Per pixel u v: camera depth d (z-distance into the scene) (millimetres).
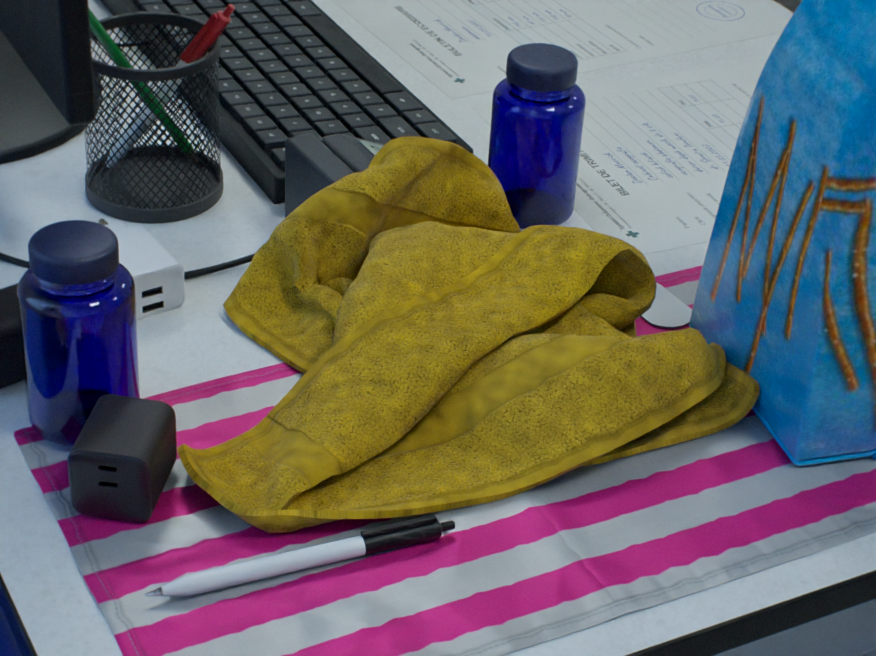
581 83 1217
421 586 778
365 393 849
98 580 770
